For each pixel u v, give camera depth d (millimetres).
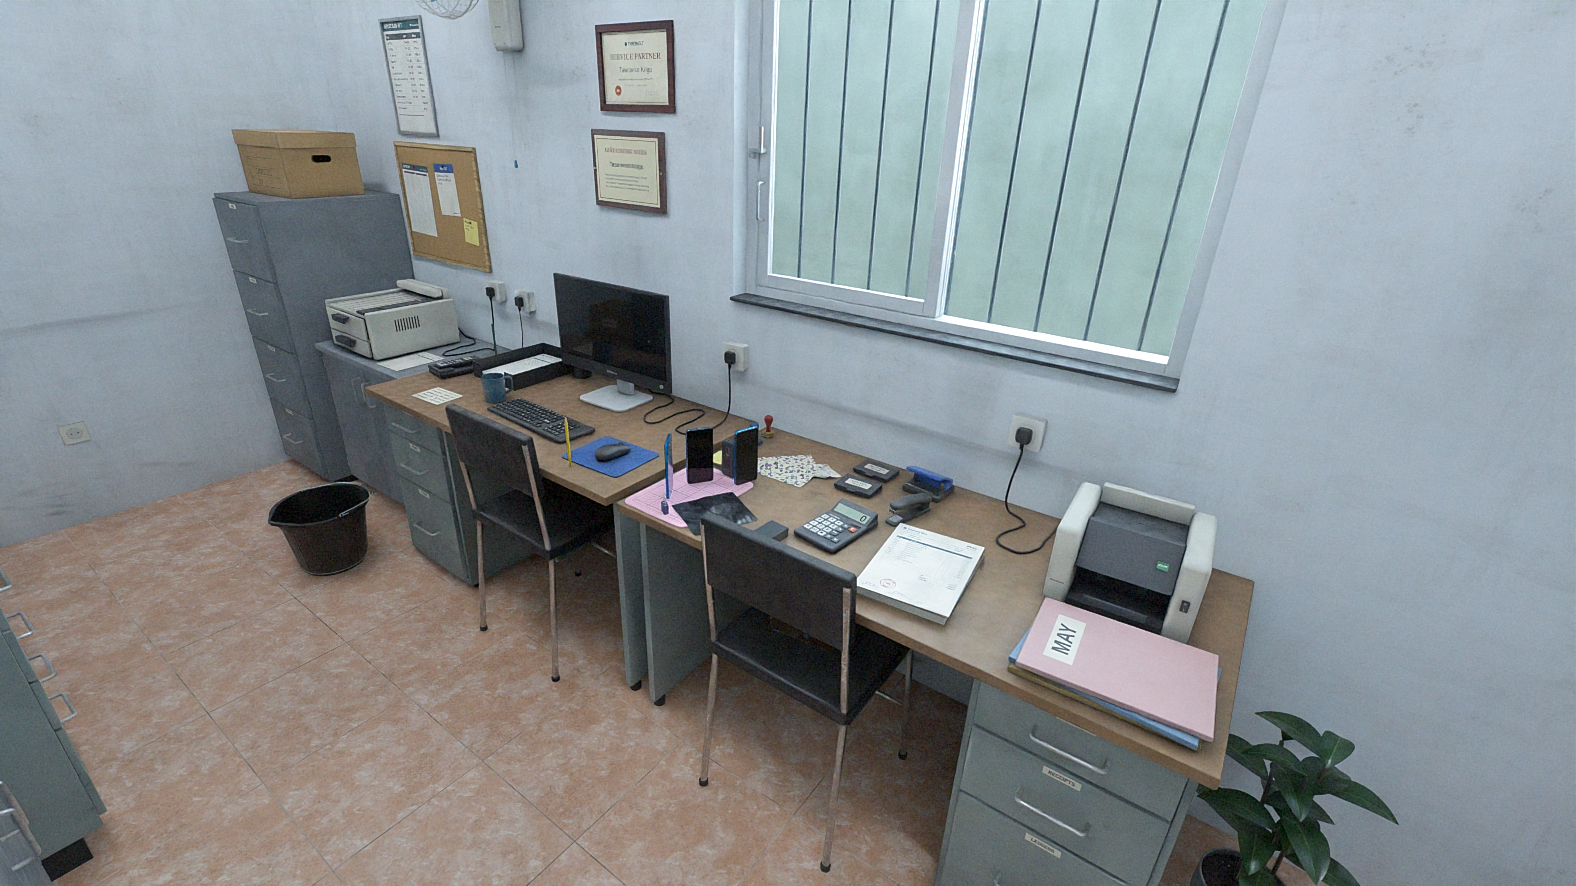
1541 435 1255
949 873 1589
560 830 1796
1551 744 1386
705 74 2058
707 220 2227
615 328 2380
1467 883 1551
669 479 1849
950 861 1574
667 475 1825
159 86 2858
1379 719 1551
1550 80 1119
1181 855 1786
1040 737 1324
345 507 2891
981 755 1423
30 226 2671
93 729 2039
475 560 2642
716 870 1713
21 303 2706
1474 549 1361
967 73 1707
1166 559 1392
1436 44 1180
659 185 2278
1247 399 1506
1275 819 1759
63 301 2798
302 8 3171
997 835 1466
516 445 1953
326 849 1731
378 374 2814
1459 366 1290
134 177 2870
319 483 3414
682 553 2069
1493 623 1380
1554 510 1276
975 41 1697
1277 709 1672
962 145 1795
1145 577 1397
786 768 1990
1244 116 1410
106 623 2453
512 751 2014
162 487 3224
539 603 2628
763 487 1944
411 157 3084
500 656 2365
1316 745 1382
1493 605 1371
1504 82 1149
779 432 2293
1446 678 1454
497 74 2596
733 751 2038
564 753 2013
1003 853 1472
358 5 2978
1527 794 1435
